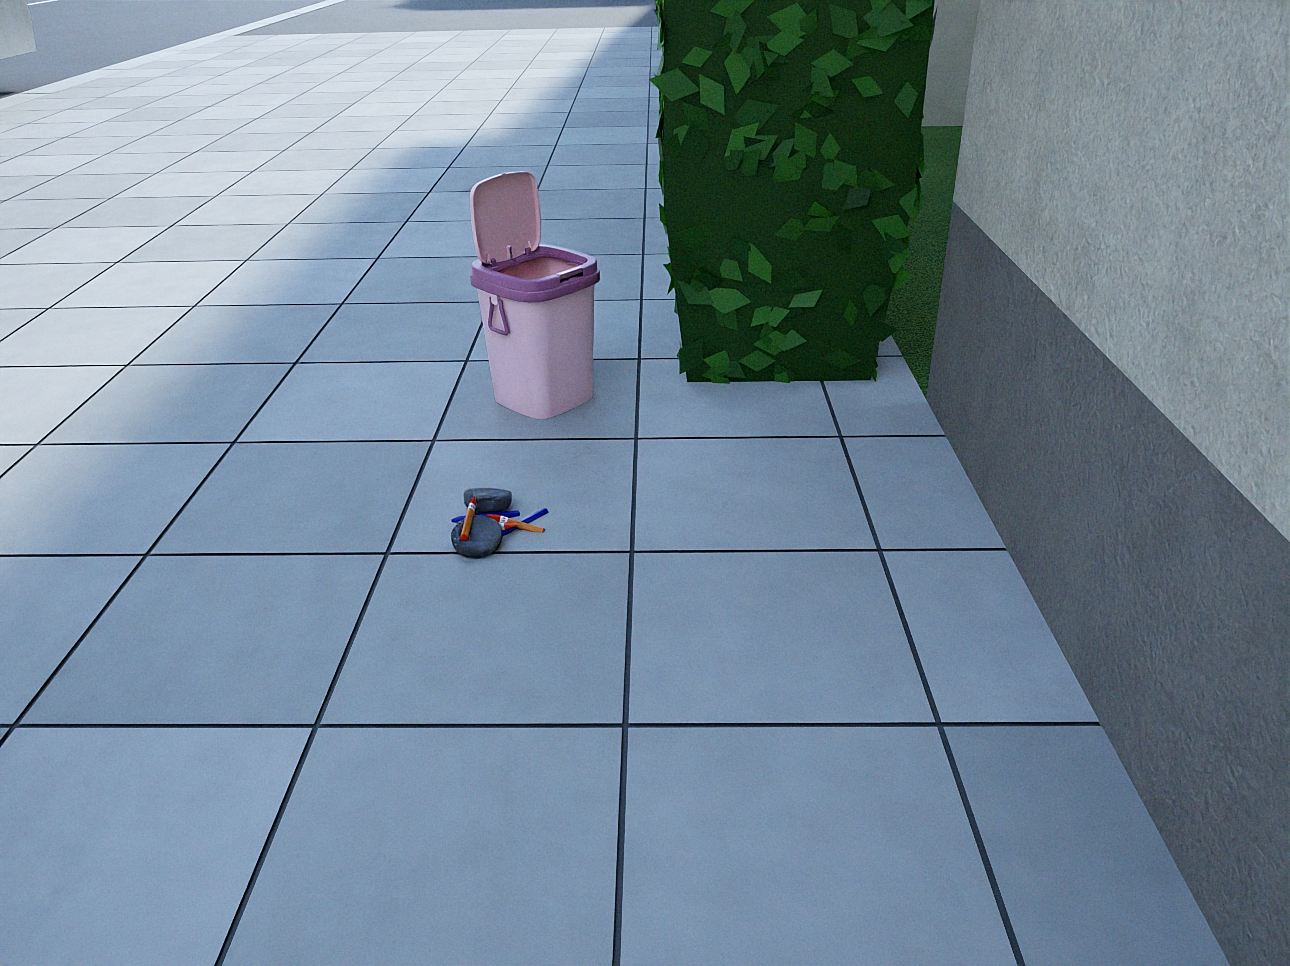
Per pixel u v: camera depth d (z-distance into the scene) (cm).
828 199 201.4
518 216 205.1
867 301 210.7
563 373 205.1
